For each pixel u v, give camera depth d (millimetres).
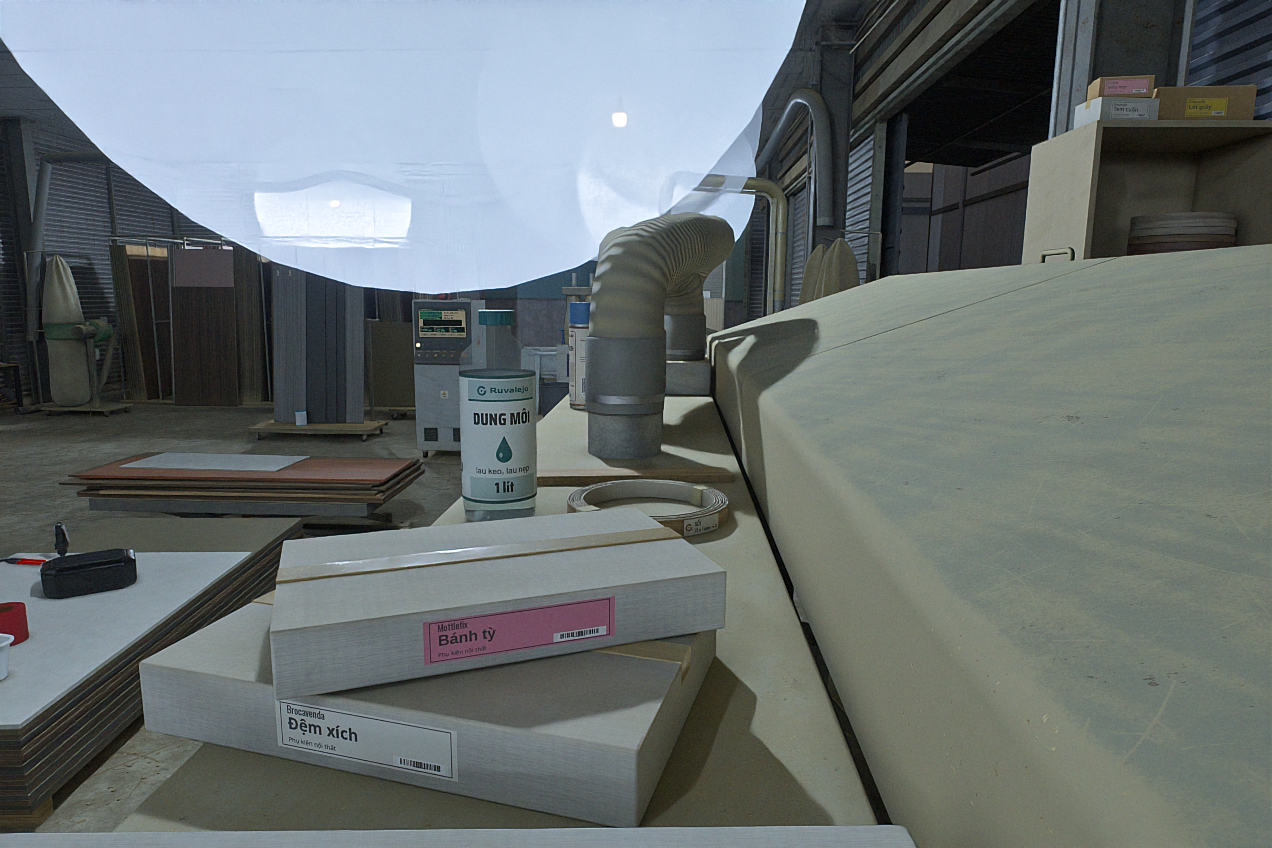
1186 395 491
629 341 1197
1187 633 262
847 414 749
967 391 684
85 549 4304
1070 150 2317
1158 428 452
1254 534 308
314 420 9942
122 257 12335
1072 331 785
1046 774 237
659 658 457
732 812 393
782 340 1614
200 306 12299
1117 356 636
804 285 7259
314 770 424
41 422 10781
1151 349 623
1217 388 485
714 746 450
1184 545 317
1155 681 244
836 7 6899
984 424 571
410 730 405
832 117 7519
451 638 433
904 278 2176
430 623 427
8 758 2558
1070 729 238
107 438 9678
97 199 13827
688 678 474
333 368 9920
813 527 626
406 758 408
